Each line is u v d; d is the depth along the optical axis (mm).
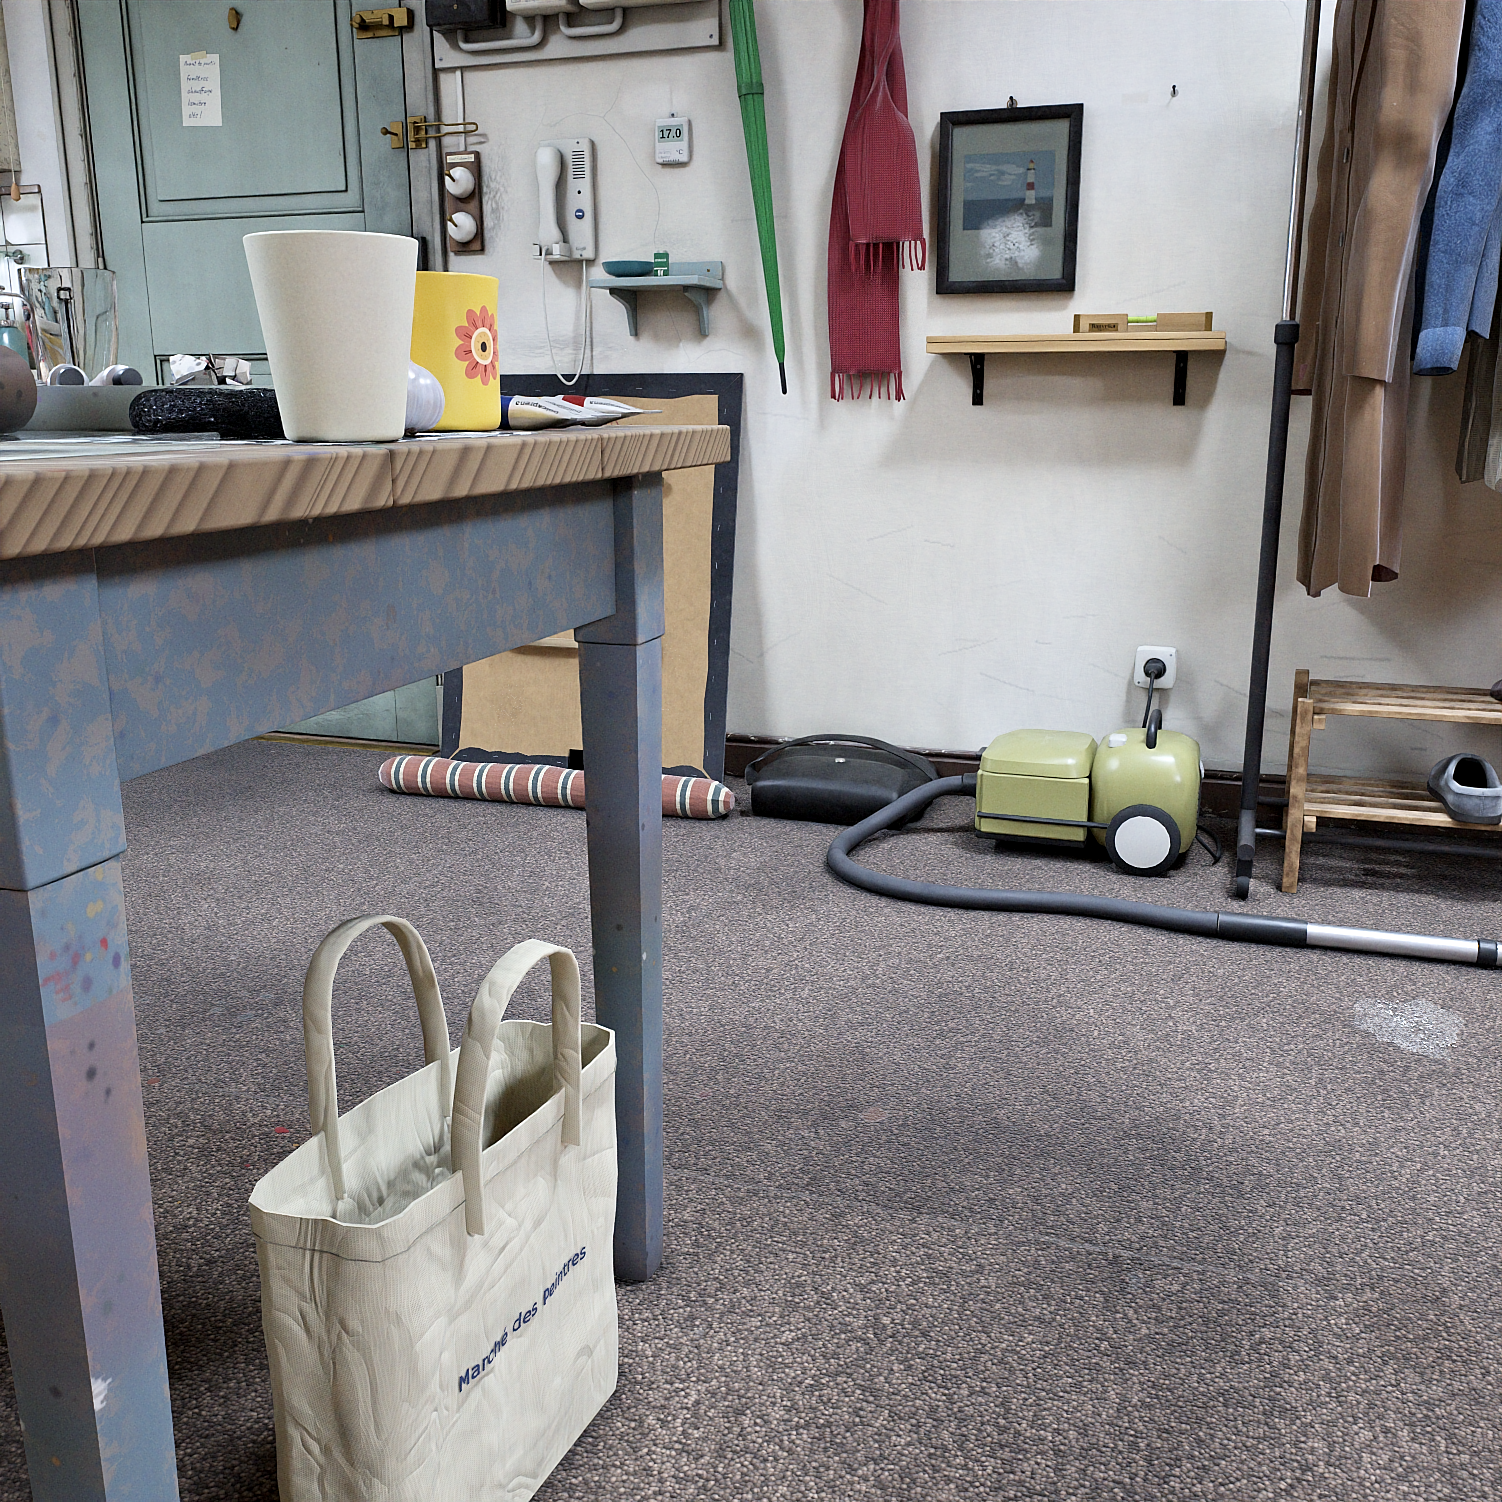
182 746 696
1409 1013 1868
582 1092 1066
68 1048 620
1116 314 2509
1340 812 2286
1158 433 2617
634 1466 1085
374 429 778
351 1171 998
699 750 2914
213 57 3065
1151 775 2380
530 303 2953
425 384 860
